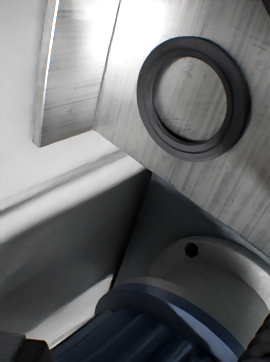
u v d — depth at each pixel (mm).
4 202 287
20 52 213
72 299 555
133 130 271
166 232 475
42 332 541
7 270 354
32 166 293
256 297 376
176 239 467
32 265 390
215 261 410
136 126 267
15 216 314
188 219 439
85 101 273
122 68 255
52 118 255
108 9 228
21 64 220
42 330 536
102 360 277
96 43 241
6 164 267
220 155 219
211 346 295
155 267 495
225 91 198
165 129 246
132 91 257
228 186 230
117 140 287
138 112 260
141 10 223
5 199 288
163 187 449
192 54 203
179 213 446
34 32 211
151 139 262
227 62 190
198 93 219
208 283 378
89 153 350
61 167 327
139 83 241
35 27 209
